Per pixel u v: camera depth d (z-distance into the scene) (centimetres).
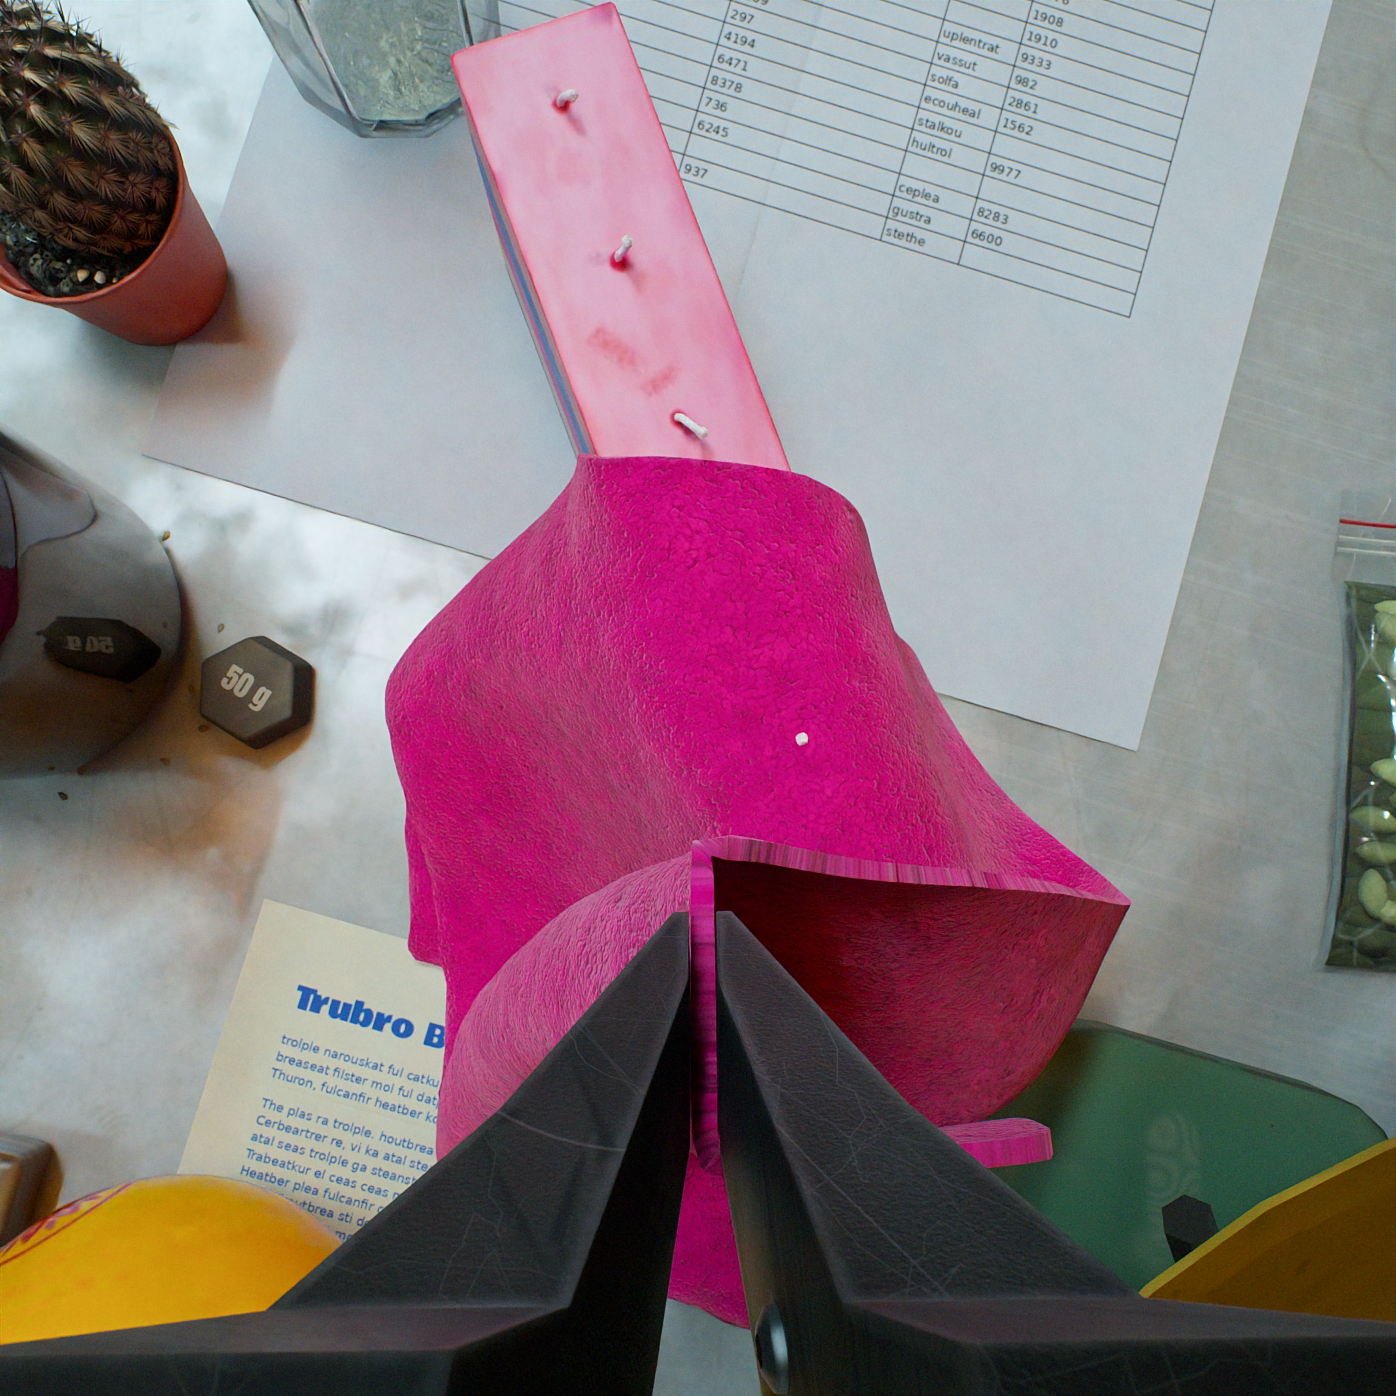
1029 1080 22.3
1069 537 34.3
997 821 27.7
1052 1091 30.4
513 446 33.8
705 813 23.4
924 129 34.9
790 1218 8.2
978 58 35.2
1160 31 35.5
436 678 29.4
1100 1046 30.5
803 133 34.8
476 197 34.2
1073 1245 7.3
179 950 32.5
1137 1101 30.5
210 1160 32.2
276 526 33.4
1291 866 34.1
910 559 34.1
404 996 32.7
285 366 33.6
